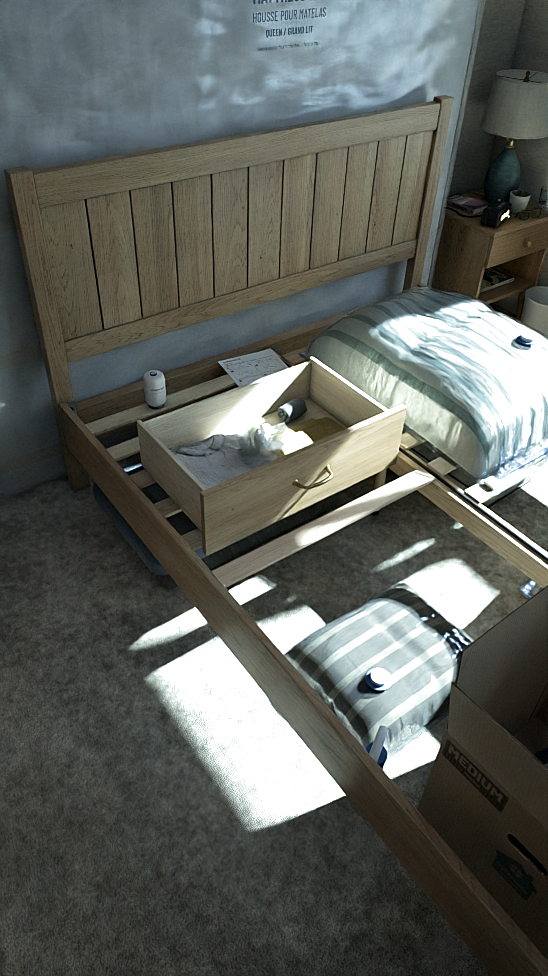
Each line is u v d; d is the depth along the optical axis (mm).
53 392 2241
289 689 1556
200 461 2042
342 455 1997
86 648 2018
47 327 2094
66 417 2240
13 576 2211
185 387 2543
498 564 2308
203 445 2113
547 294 3330
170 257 2226
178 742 1812
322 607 2154
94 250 2062
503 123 2923
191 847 1620
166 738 1819
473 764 1372
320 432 2196
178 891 1550
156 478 2055
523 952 1151
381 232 2714
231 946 1475
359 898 1550
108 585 2195
